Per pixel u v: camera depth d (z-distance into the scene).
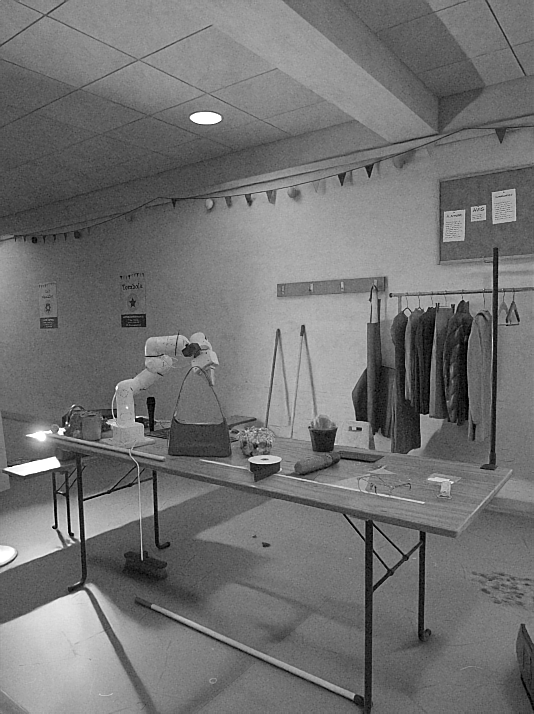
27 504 3.864
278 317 4.582
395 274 3.918
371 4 2.534
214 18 2.217
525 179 3.332
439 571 2.732
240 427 4.925
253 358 4.778
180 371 5.355
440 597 2.471
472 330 3.061
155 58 3.032
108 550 3.057
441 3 2.525
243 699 1.813
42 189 5.905
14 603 2.465
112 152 4.695
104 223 5.935
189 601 2.479
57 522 3.372
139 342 5.705
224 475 1.936
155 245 5.454
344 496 1.680
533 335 3.382
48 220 6.608
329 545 3.087
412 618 2.300
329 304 4.271
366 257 4.049
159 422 3.009
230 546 3.096
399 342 3.431
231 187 4.760
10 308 7.316
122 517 3.587
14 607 2.429
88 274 6.176
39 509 3.756
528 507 3.455
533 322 3.377
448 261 3.655
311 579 2.677
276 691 1.851
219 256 4.940
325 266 4.270
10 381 7.450
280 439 2.522
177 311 5.323
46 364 6.849
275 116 3.942
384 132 3.620
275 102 3.687
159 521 3.507
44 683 1.900
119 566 2.850
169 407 5.489
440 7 2.559
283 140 4.428
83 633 2.220
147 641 2.161
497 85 3.402
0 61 3.007
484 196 3.489
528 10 2.578
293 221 4.424
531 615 2.293
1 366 7.579
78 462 2.592
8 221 7.202
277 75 3.277
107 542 3.171
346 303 4.179
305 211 4.347
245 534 3.271
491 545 3.033
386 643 2.122
